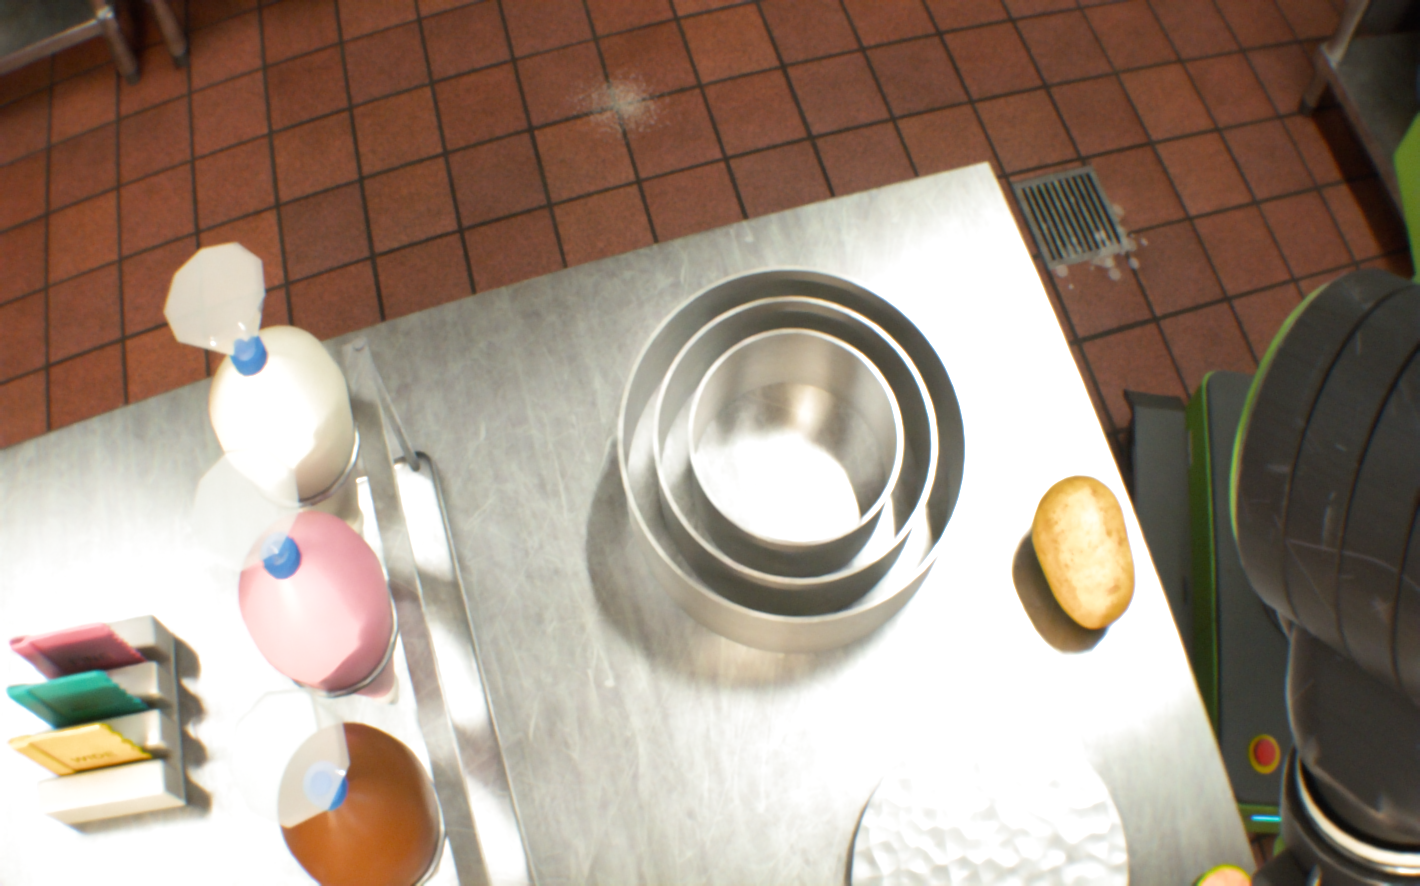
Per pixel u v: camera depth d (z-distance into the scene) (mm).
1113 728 882
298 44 2303
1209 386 1723
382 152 2195
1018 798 854
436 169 2176
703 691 901
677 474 963
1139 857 845
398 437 912
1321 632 243
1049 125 2194
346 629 665
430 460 962
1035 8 2303
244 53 2302
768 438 972
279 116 2237
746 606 919
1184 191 2140
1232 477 255
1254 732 1533
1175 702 887
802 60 2253
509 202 2145
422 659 728
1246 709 1545
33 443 986
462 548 944
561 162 2174
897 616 918
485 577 935
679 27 2290
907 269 1027
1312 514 230
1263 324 2036
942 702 893
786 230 1042
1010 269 1026
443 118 2219
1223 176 2154
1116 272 2076
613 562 938
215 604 930
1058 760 863
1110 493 881
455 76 2259
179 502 963
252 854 859
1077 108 2209
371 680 725
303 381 706
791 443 971
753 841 860
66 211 2178
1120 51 2264
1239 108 2216
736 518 949
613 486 960
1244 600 1601
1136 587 921
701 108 2213
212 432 985
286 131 2222
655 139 2188
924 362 947
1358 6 1923
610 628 919
